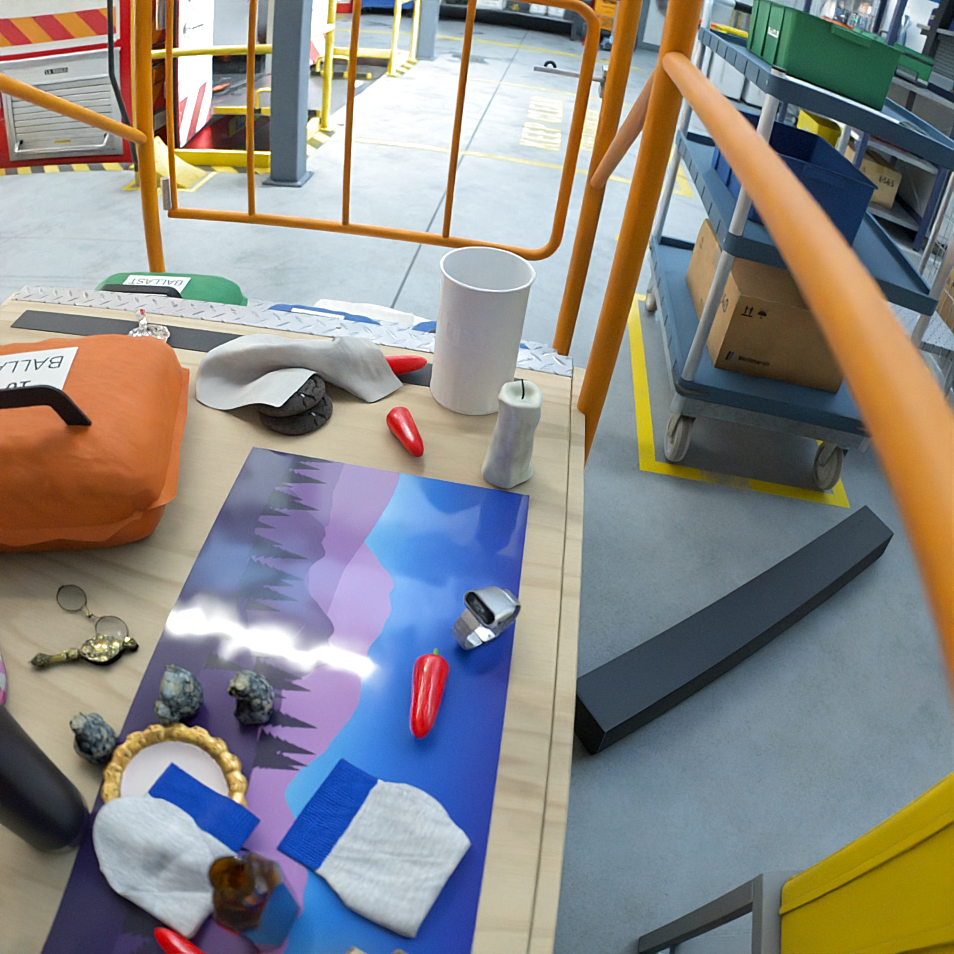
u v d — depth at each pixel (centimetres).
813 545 135.6
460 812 50.9
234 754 51.9
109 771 46.8
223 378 85.5
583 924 86.1
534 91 427.4
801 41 117.9
